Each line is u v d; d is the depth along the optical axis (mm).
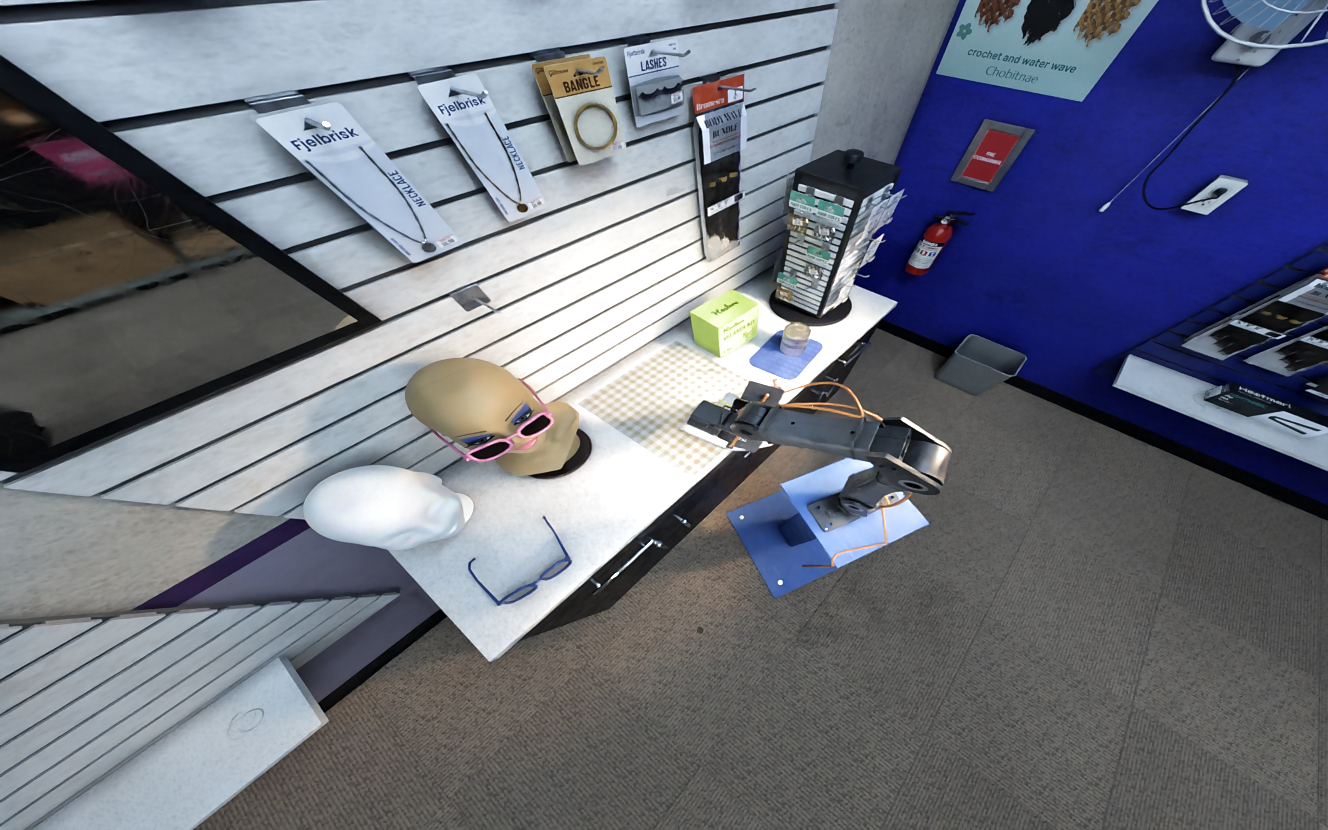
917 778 1193
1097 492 1799
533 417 625
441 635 1382
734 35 678
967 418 2036
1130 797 1182
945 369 2082
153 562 587
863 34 945
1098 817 1154
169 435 486
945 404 2089
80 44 292
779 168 1033
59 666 573
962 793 1176
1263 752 1255
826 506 839
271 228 429
